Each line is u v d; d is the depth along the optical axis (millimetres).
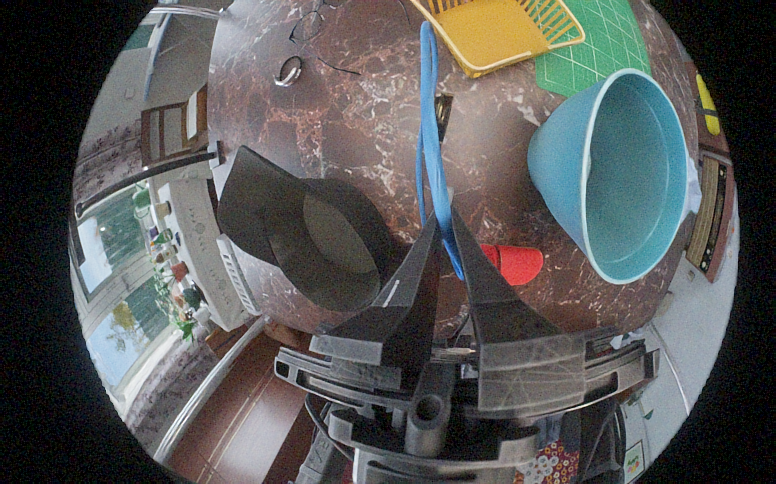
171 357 571
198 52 554
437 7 162
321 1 169
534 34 145
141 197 511
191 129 616
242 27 186
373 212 282
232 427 640
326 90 243
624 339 736
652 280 226
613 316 288
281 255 276
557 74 166
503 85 198
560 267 278
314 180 233
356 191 282
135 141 323
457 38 179
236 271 770
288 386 1145
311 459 154
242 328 1201
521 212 261
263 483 338
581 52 133
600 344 292
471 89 211
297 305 452
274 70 235
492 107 215
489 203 267
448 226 98
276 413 900
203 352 885
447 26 173
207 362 906
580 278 276
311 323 471
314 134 275
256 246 243
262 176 211
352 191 272
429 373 51
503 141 230
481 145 239
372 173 284
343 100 246
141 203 518
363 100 242
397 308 66
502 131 225
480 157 245
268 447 622
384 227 296
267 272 431
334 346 50
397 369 57
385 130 255
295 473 638
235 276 858
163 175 681
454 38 180
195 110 565
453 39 181
